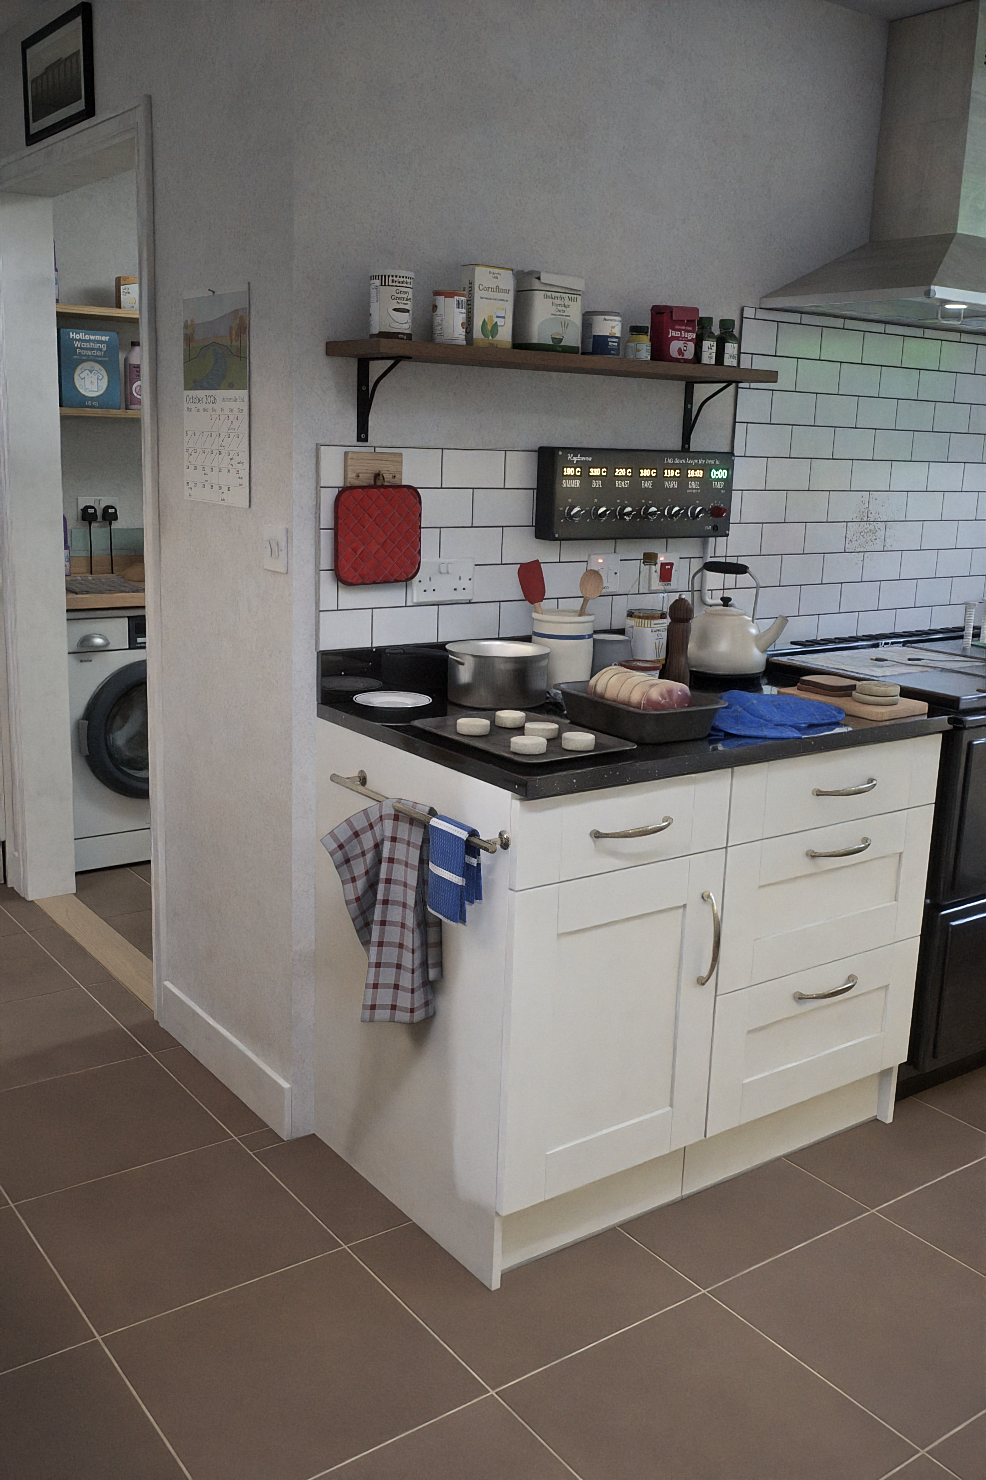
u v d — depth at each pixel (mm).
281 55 2351
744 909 2459
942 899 2808
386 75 2425
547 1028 2222
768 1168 2713
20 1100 2876
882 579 3515
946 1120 2934
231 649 2756
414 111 2472
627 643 2851
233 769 2806
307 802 2624
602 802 2196
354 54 2381
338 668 2583
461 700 2596
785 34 2967
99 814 4298
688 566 3093
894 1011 2807
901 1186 2665
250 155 2479
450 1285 2305
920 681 2869
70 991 3432
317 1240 2419
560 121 2664
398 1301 2258
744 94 2930
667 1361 2135
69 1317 2188
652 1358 2140
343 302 2462
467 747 2263
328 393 2480
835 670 2970
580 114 2688
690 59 2825
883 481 3441
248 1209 2507
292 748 2580
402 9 2419
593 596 2685
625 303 2848
